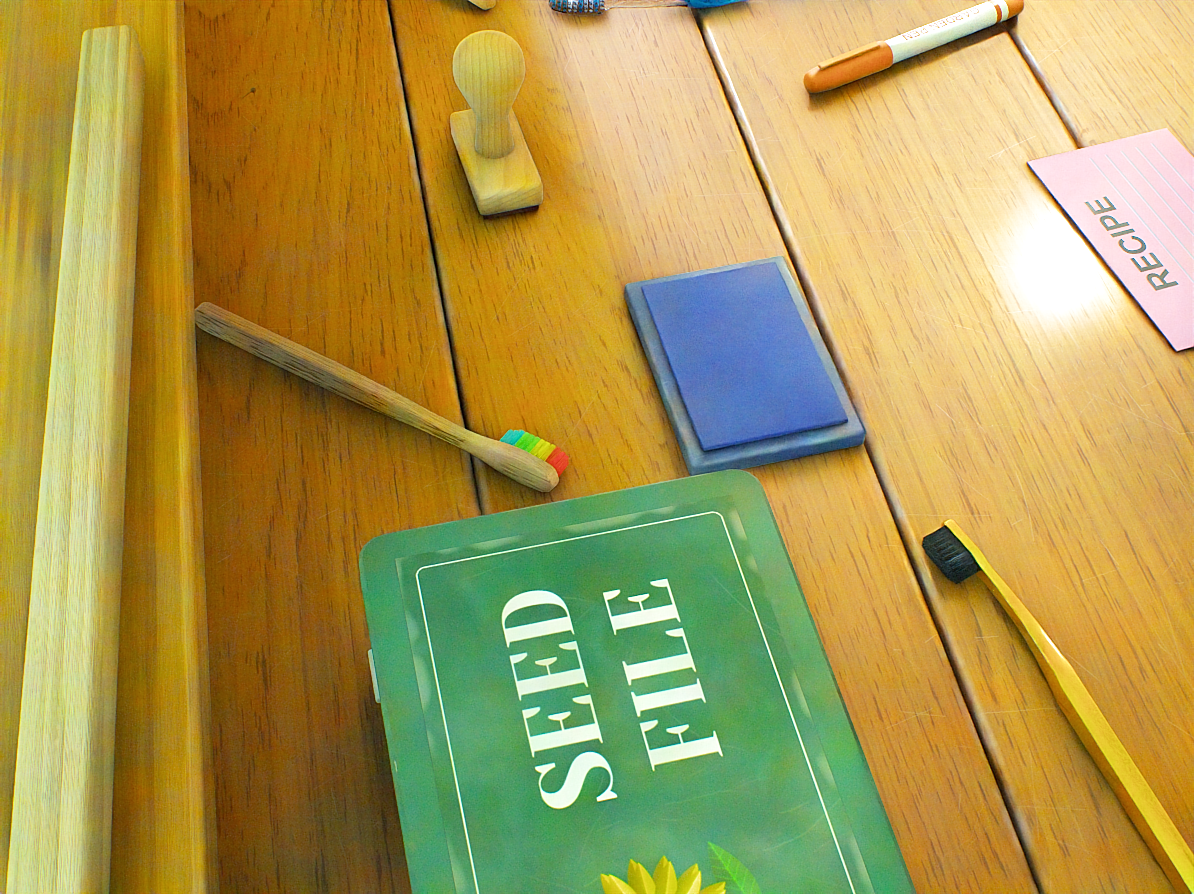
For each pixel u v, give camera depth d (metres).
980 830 0.504
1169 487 0.594
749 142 0.728
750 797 0.431
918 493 0.593
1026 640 0.546
